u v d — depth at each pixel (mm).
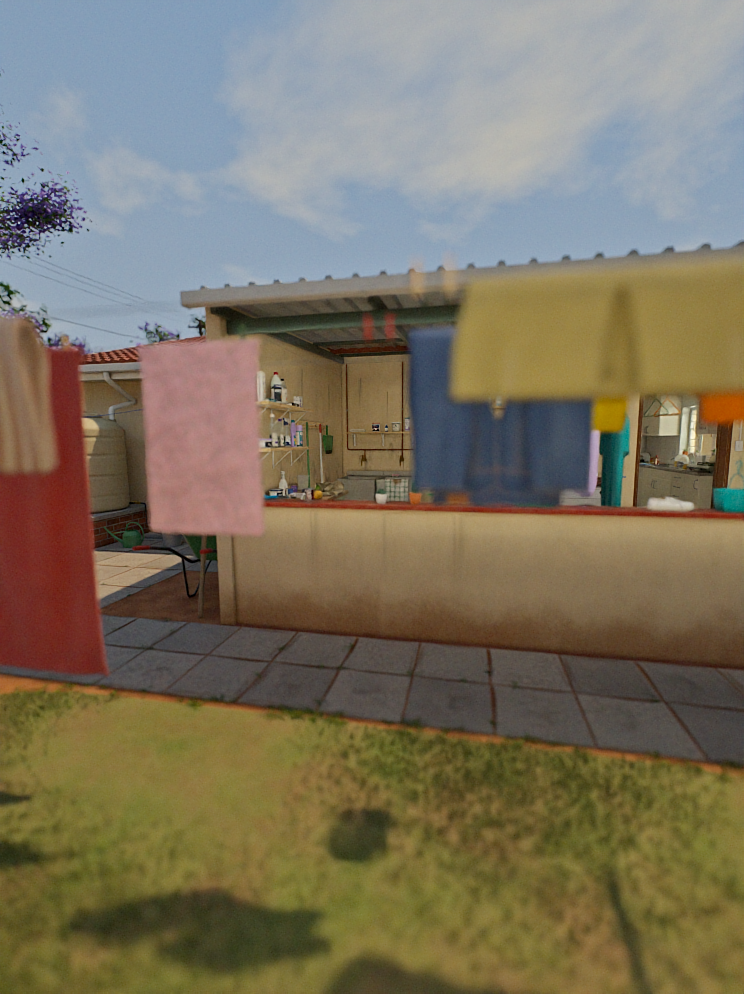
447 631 3011
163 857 1465
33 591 1732
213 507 1542
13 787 1750
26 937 1227
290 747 1986
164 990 1110
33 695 2405
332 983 1122
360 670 2653
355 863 1440
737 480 5130
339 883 1375
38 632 1762
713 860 1444
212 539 3740
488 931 1220
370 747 1984
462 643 2989
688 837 1527
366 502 3093
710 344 816
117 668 2693
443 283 2468
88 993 1093
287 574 3202
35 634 1766
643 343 835
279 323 3036
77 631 1743
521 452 1325
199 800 1696
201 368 1485
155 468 1571
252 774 1827
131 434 6684
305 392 4648
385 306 3066
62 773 1838
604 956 1178
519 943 1209
